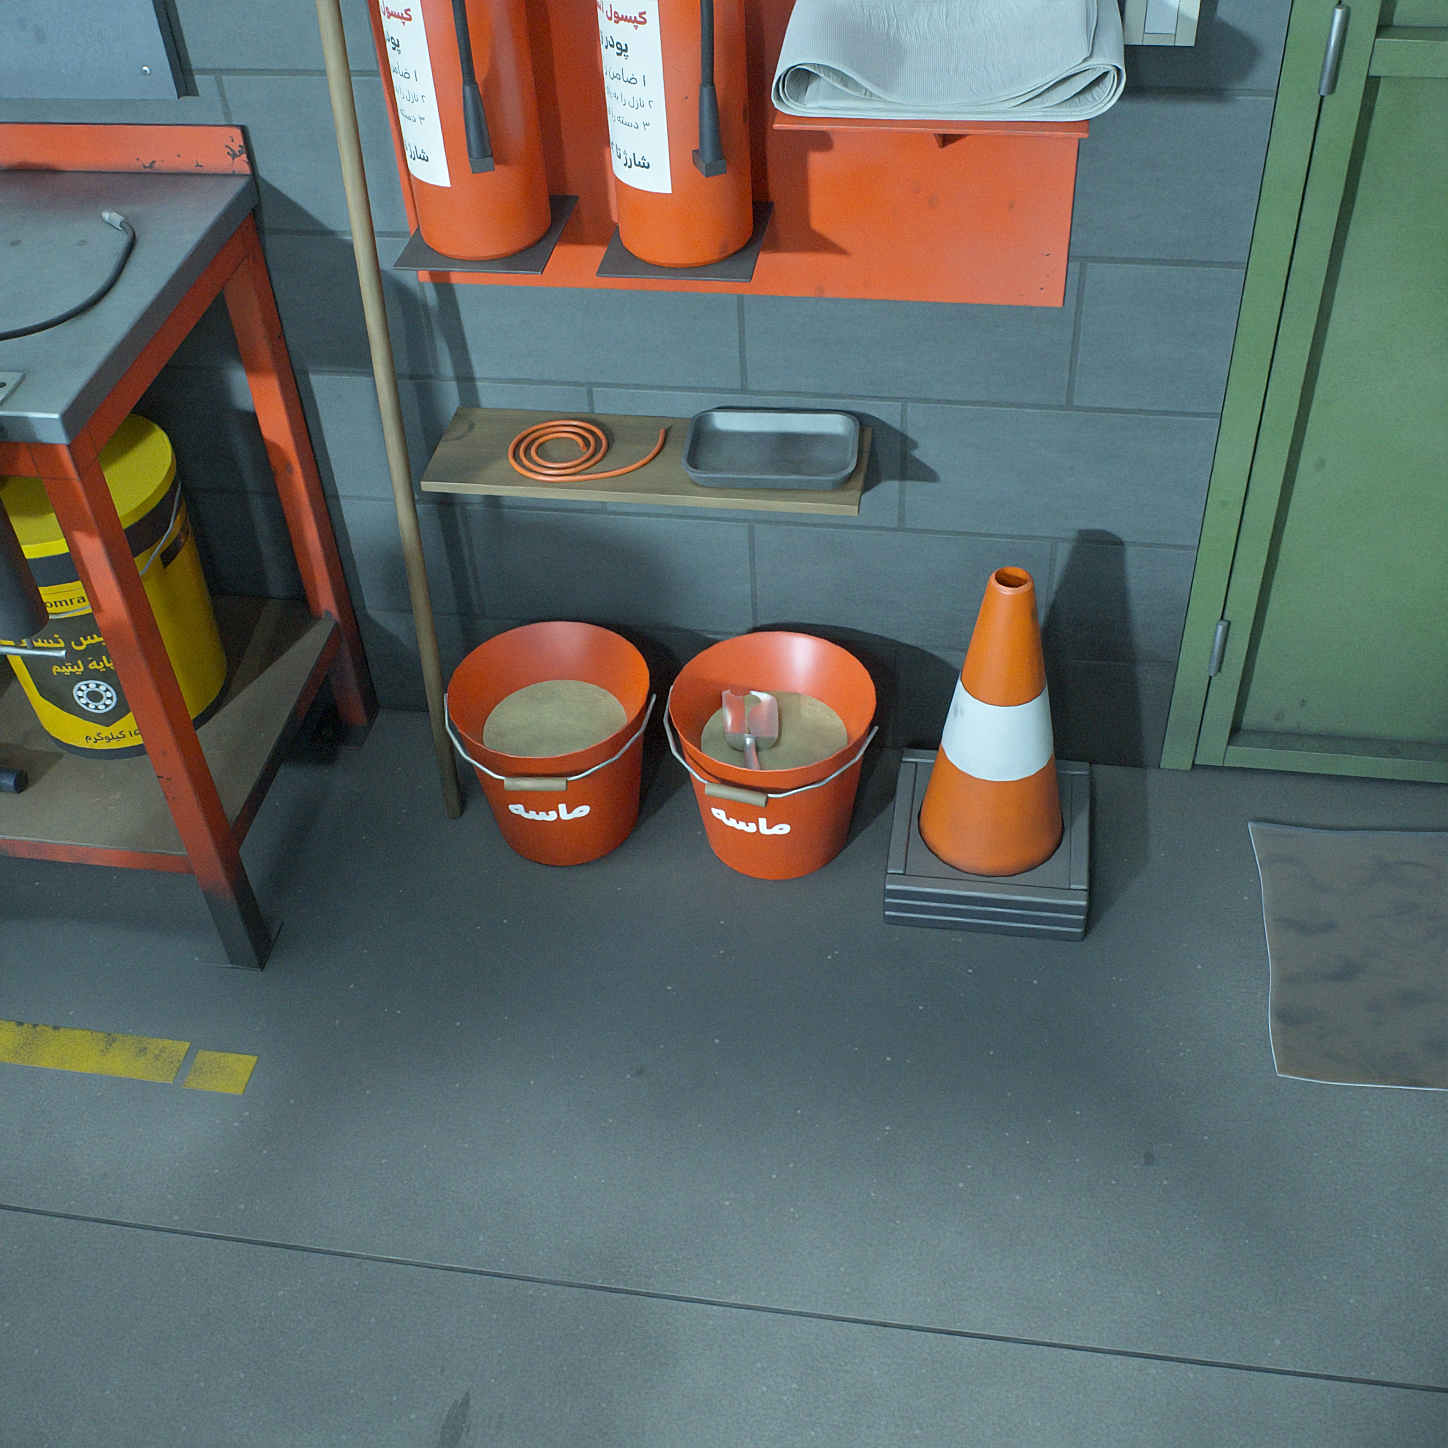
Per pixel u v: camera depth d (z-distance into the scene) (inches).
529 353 83.87
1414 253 74.72
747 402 83.81
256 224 81.26
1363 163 72.34
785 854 89.44
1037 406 81.32
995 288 77.25
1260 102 69.64
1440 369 78.35
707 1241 76.00
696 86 66.51
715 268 71.82
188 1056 84.72
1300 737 94.68
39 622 69.08
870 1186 77.65
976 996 85.24
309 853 94.52
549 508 90.37
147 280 71.90
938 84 62.06
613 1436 69.65
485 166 68.77
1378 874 89.36
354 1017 86.06
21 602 67.96
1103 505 84.60
